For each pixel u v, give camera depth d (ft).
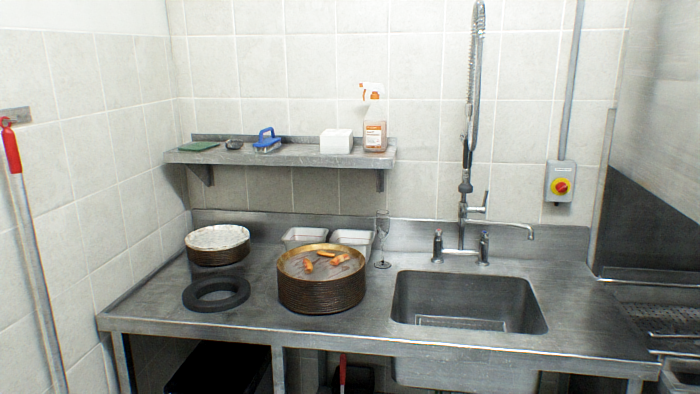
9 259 4.128
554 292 5.605
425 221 6.585
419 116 6.258
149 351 6.265
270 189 6.897
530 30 5.759
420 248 6.712
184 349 7.177
